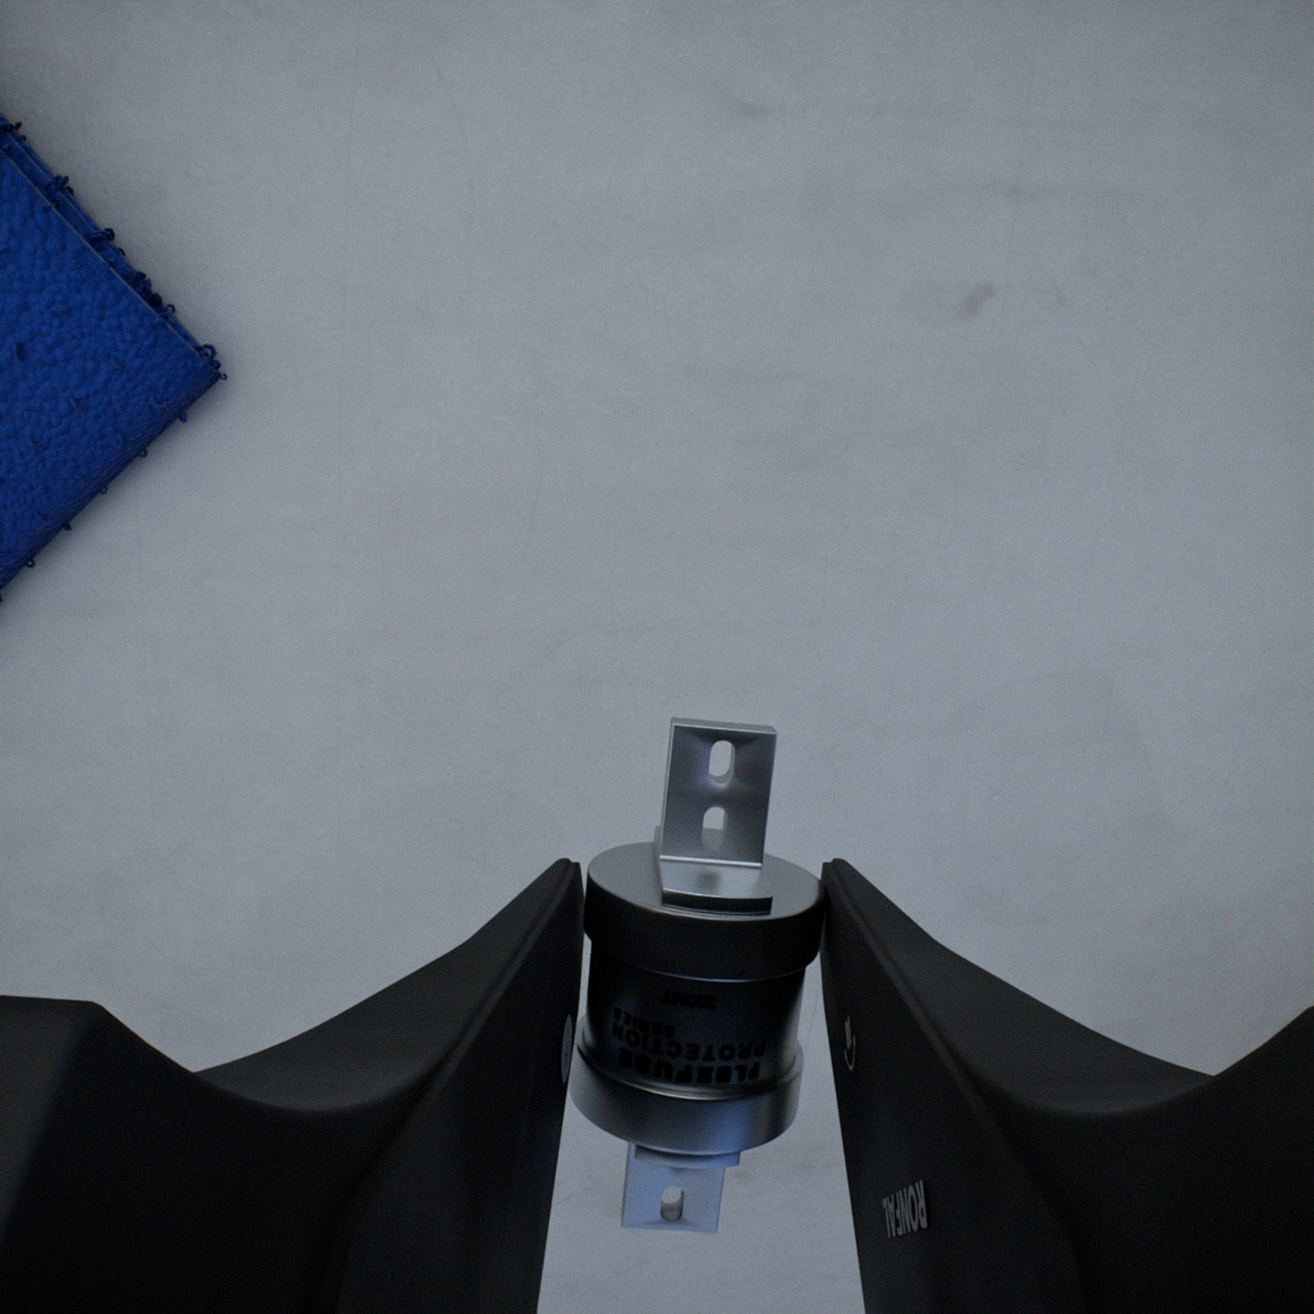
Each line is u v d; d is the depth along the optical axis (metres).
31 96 0.158
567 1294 0.250
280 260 0.171
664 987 0.130
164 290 0.171
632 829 0.210
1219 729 0.213
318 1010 0.218
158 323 0.163
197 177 0.165
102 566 0.185
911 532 0.194
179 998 0.215
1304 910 0.230
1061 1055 0.079
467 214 0.171
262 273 0.171
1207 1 0.167
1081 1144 0.056
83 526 0.182
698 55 0.166
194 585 0.187
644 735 0.203
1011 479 0.193
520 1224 0.107
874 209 0.176
